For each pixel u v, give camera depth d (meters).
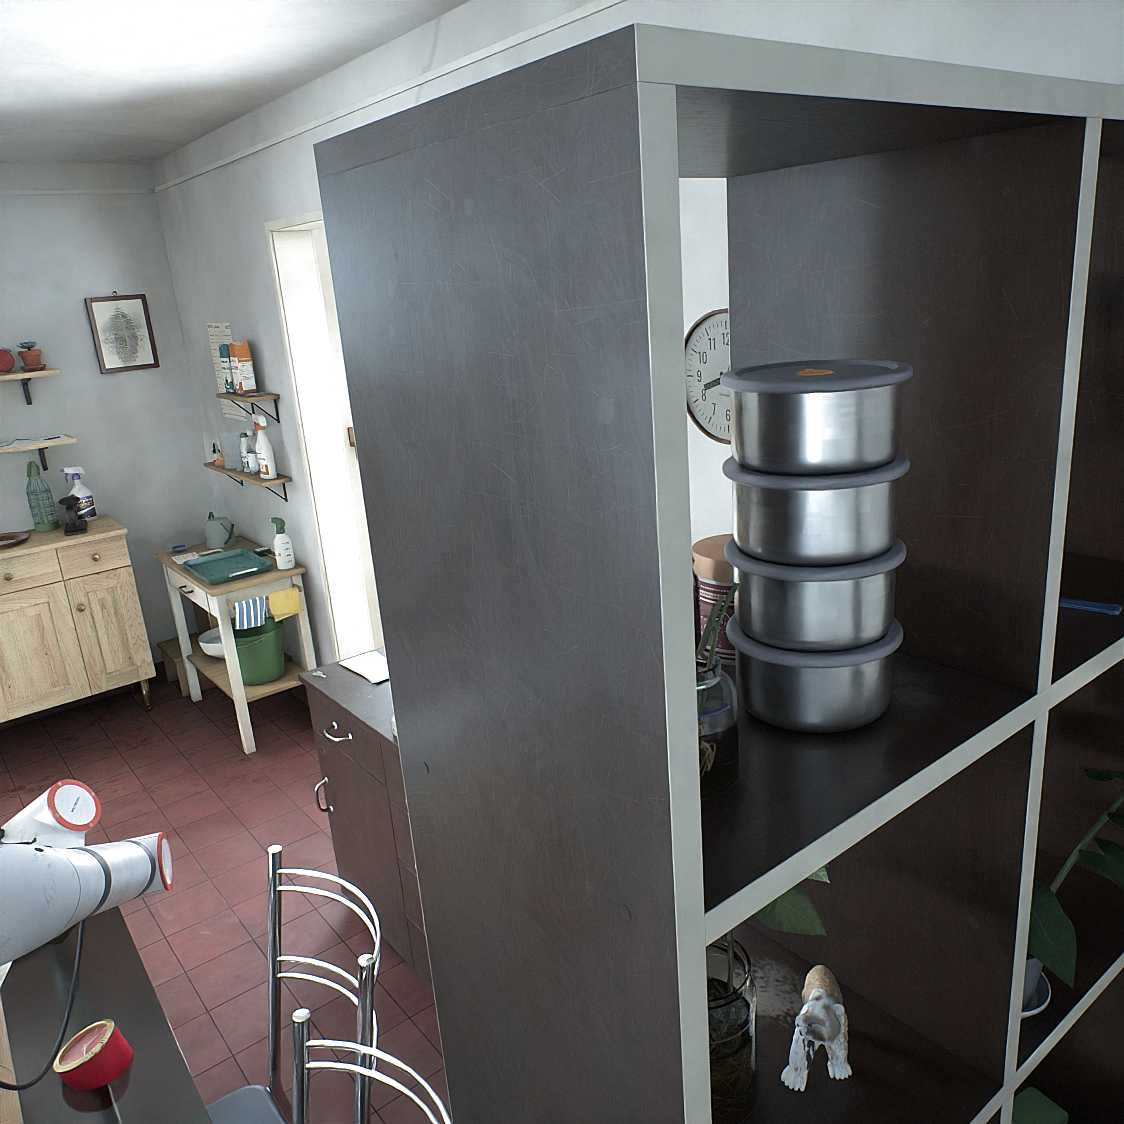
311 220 3.064
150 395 4.443
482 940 0.824
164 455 4.535
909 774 0.739
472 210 0.569
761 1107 0.987
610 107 0.457
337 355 3.629
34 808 1.262
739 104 0.526
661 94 0.448
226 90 2.893
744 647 0.811
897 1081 1.006
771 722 0.820
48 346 4.141
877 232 0.866
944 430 0.861
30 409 4.144
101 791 3.688
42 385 4.155
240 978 2.615
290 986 2.571
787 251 0.950
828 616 0.766
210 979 2.621
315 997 2.523
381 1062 2.295
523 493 0.600
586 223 0.491
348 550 3.797
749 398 0.748
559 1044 0.753
